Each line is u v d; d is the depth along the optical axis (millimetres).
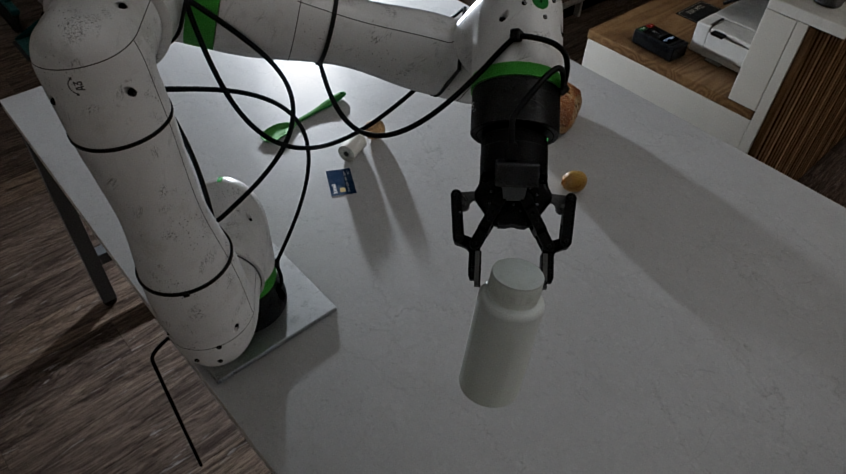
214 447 1783
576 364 1104
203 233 748
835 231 1376
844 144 2973
